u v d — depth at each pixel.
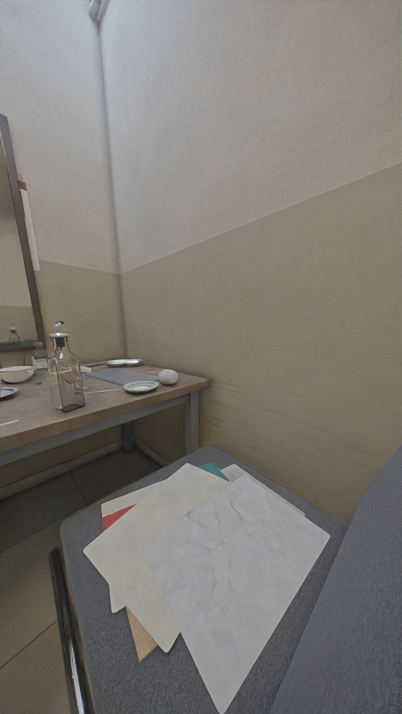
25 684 0.434
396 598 0.106
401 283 0.375
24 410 0.459
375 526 0.204
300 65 0.426
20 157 0.780
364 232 0.399
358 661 0.103
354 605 0.143
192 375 0.789
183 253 0.750
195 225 0.689
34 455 0.965
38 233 0.850
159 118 0.724
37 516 0.819
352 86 0.378
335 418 0.488
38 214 0.841
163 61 0.672
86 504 0.874
